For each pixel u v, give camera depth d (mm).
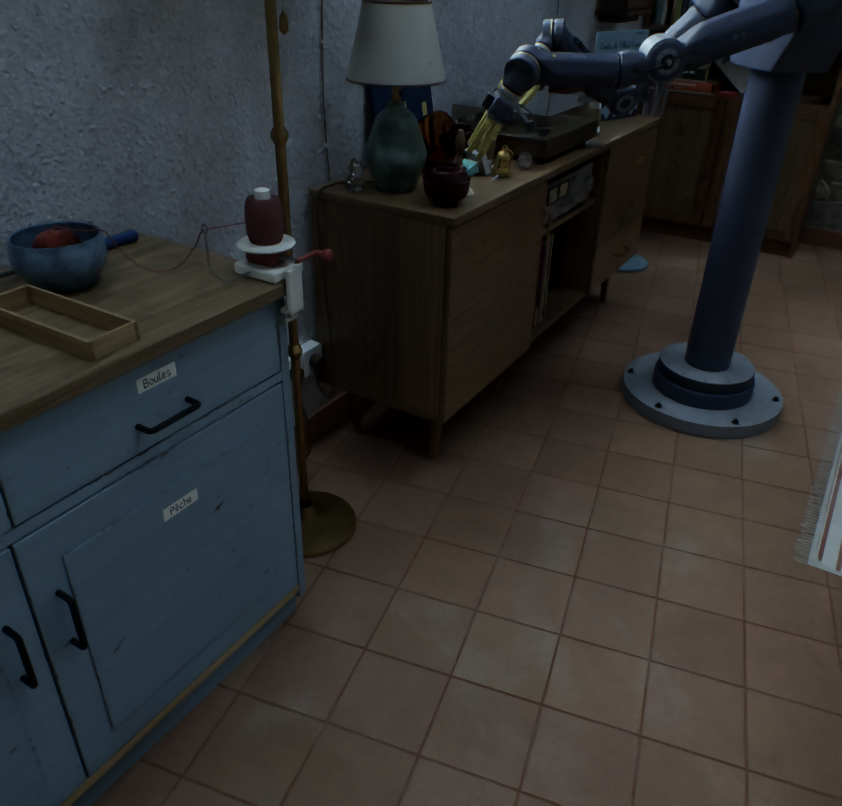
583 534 2009
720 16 1820
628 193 2954
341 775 1405
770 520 2075
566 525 2040
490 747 1461
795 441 2422
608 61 1847
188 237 1708
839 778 1419
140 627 1275
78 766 1250
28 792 1166
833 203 4003
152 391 1151
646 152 3003
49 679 1142
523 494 2157
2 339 1099
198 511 1316
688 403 2508
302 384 2247
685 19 2262
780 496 2170
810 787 1402
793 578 1883
